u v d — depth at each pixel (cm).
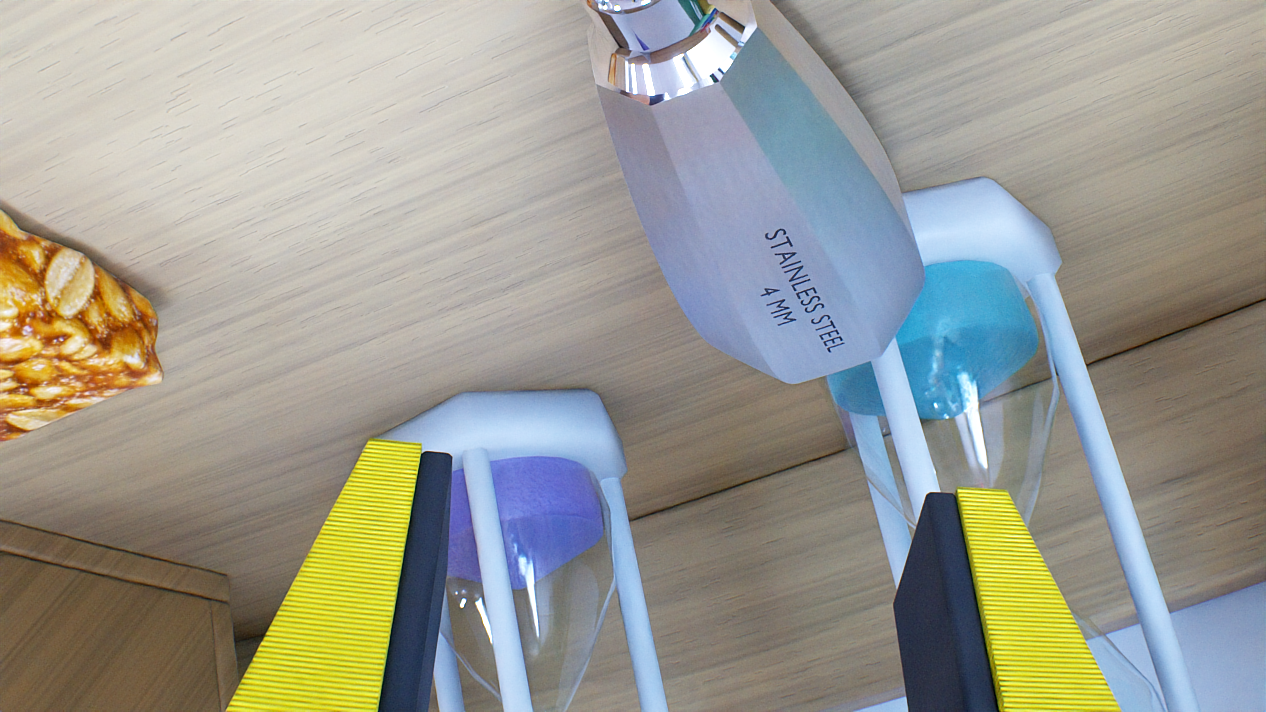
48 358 19.0
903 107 20.9
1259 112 23.1
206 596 31.0
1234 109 22.9
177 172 18.8
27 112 17.1
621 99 16.3
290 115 18.2
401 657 8.5
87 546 28.6
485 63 18.1
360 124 18.7
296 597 8.7
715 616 31.8
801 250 17.7
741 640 31.4
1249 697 28.7
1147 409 30.1
